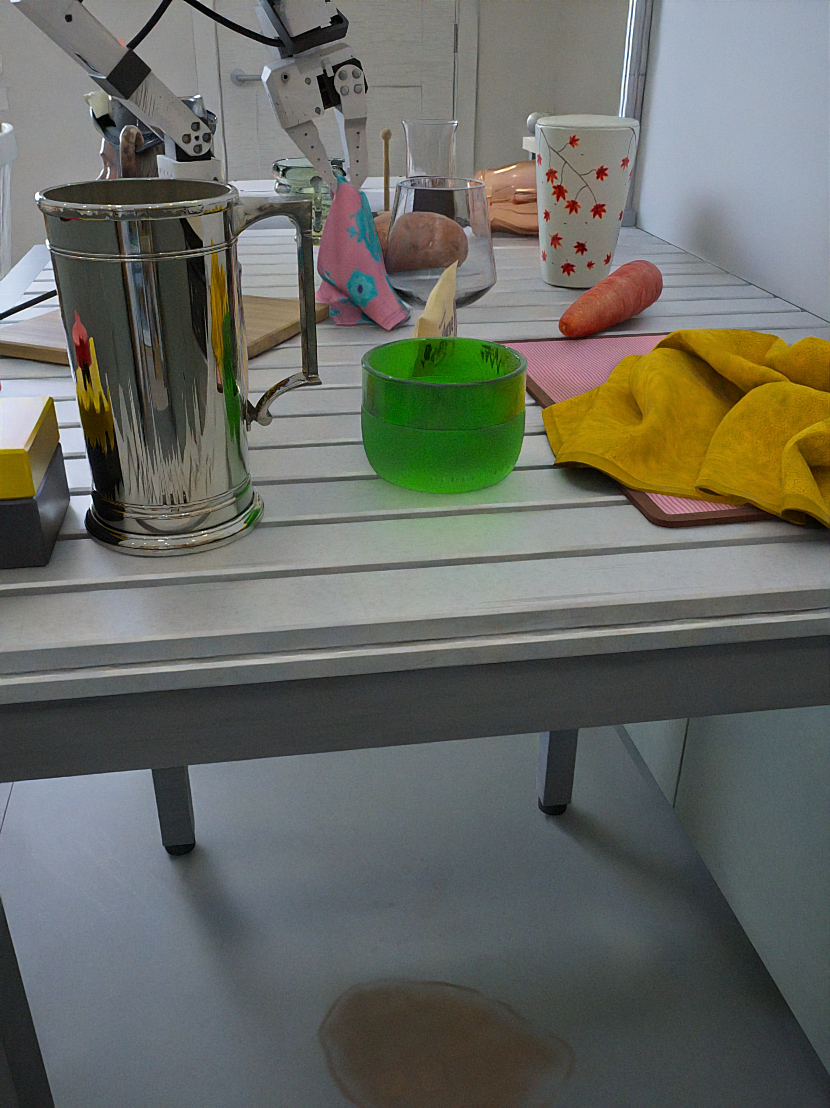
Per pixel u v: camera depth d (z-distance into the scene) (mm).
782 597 411
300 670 387
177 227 376
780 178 844
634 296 758
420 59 3460
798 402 492
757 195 884
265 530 454
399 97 3511
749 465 500
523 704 424
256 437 558
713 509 468
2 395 619
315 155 734
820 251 792
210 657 384
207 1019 1237
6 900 1404
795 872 1103
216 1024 1231
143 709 396
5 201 2573
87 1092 1152
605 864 1471
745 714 1190
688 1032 1225
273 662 383
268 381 647
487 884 1435
